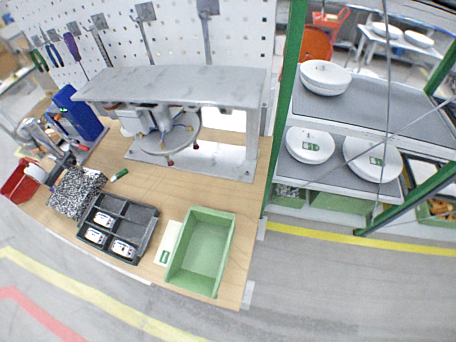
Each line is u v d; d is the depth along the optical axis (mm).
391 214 872
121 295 1088
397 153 828
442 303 824
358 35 2881
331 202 1079
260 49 369
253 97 291
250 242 420
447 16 228
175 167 548
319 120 581
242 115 886
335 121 572
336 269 1100
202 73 350
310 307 988
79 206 451
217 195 497
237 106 282
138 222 437
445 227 985
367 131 542
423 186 650
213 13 327
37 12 362
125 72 395
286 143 955
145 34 364
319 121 578
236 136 615
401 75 2533
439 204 1063
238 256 404
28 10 356
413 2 242
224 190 504
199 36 376
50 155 626
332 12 2730
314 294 1030
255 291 1080
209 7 318
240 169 527
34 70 1616
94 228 454
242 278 376
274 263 1172
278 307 1011
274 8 294
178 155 573
